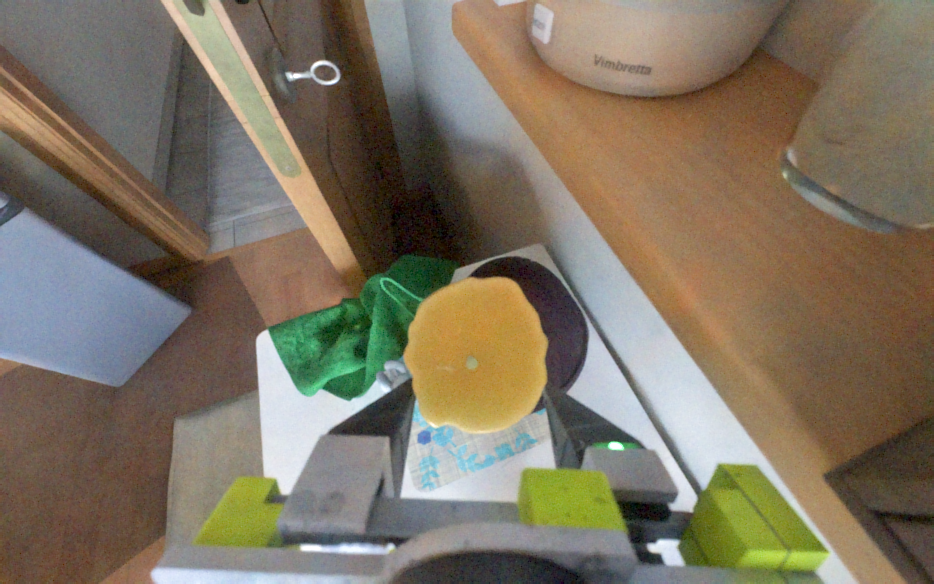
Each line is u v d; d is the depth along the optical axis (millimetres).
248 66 296
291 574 78
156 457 1088
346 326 443
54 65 1296
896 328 108
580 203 160
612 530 76
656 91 165
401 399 149
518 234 689
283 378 445
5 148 944
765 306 113
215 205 1640
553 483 86
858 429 93
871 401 97
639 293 383
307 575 78
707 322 112
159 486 1046
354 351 419
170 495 1029
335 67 359
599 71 162
